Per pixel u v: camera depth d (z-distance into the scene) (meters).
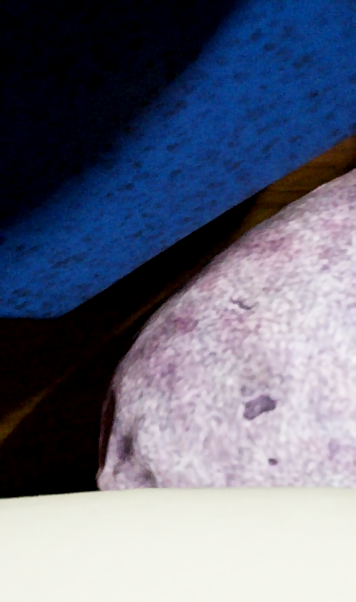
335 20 0.119
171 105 0.120
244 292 0.200
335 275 0.197
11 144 0.114
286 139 0.138
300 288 0.197
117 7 0.102
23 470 0.313
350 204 0.208
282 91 0.127
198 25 0.110
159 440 0.194
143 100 0.117
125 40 0.107
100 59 0.108
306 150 0.143
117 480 0.200
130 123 0.120
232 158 0.136
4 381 0.252
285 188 0.228
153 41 0.109
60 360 0.256
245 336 0.194
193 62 0.115
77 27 0.102
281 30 0.116
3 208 0.124
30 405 0.272
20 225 0.128
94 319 0.244
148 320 0.211
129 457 0.197
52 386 0.267
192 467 0.192
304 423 0.190
